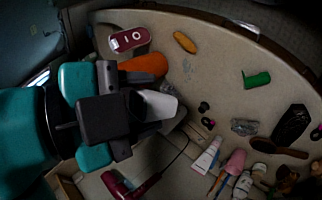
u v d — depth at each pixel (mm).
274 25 476
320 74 328
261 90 223
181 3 861
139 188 372
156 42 371
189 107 450
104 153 86
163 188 435
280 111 204
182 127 570
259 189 387
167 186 443
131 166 489
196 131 461
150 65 342
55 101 58
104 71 90
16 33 421
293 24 353
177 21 273
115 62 97
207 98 364
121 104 80
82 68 75
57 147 55
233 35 205
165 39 339
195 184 452
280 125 191
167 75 433
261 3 427
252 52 196
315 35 243
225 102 322
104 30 688
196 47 288
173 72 403
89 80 80
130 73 117
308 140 150
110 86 94
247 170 397
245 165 392
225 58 251
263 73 189
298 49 419
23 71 756
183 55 333
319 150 116
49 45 949
